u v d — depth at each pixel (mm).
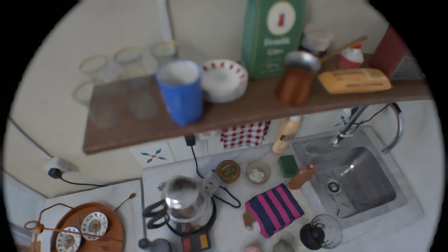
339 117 878
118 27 368
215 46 466
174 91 323
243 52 446
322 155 914
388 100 472
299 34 392
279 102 438
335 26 474
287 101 425
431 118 662
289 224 744
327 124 909
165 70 353
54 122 524
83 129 583
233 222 754
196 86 334
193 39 437
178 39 428
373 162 923
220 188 821
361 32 499
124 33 383
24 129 502
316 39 394
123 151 731
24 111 452
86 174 796
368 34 507
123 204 823
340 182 1032
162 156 816
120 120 408
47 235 744
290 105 429
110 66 439
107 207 792
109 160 756
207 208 649
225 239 723
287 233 735
